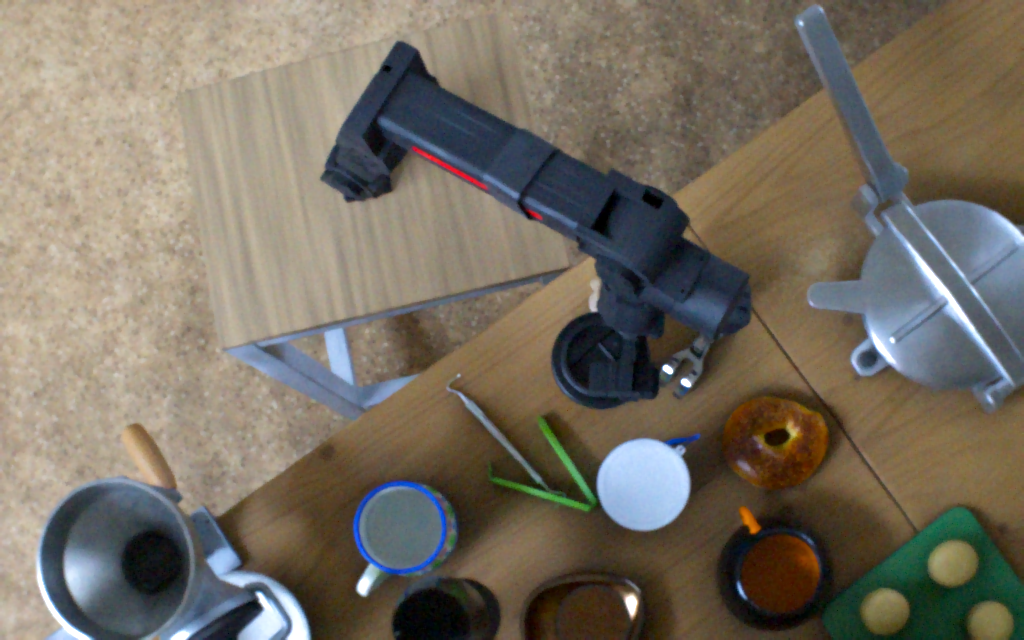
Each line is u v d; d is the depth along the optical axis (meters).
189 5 2.480
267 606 1.388
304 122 1.561
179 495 1.446
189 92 1.579
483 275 1.513
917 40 1.454
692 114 2.369
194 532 1.162
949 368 1.338
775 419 1.365
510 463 1.402
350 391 2.121
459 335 2.327
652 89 2.383
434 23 2.435
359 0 2.455
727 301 1.097
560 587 1.360
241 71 2.446
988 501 1.357
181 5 2.481
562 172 1.068
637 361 1.209
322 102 1.564
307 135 1.558
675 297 1.095
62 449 2.341
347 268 1.525
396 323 2.339
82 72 2.472
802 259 1.419
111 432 2.340
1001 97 1.435
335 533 1.401
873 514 1.365
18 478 2.337
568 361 1.305
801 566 1.350
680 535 1.376
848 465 1.376
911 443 1.375
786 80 2.369
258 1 2.470
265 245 1.537
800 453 1.357
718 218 1.433
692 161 2.354
